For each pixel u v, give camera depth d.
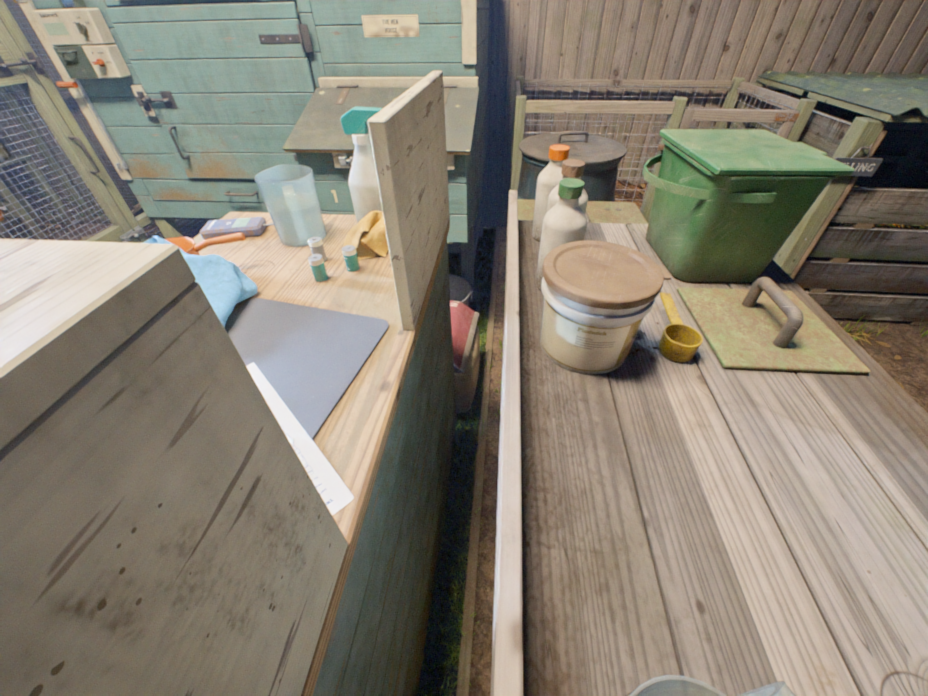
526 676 0.290
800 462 0.424
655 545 0.361
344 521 0.381
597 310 0.451
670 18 1.979
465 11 1.268
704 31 2.000
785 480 0.408
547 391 0.507
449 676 0.941
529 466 0.425
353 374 0.528
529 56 2.138
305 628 0.285
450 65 1.382
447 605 1.055
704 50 2.057
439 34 1.325
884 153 2.197
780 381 0.516
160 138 1.647
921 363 1.716
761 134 0.692
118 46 1.431
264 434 0.222
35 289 0.131
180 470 0.162
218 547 0.188
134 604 0.143
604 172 1.404
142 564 0.146
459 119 1.282
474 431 1.470
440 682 0.933
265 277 0.731
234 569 0.201
